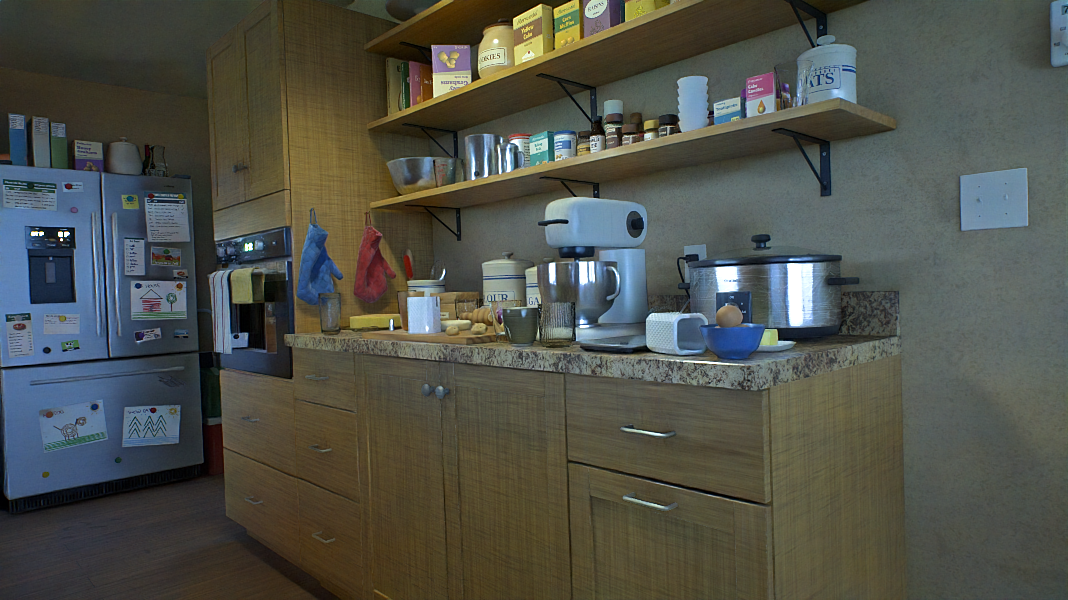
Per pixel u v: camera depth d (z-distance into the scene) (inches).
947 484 57.27
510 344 63.87
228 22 133.91
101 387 141.87
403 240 106.68
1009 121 53.12
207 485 150.37
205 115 185.03
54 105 161.69
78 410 139.04
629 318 68.16
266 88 97.63
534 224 93.01
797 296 54.36
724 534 45.48
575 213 62.88
